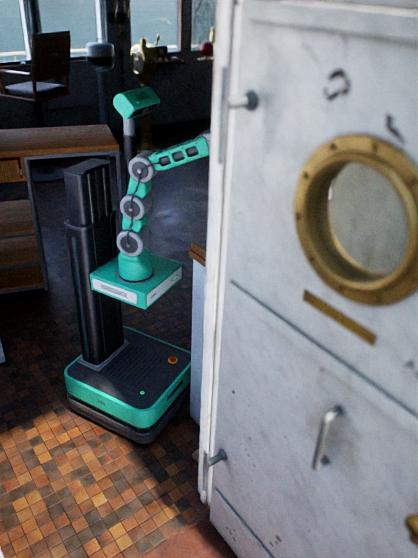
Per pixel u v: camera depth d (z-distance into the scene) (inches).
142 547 72.36
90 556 70.77
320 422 46.25
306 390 46.60
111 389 86.56
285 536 58.03
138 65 216.25
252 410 55.83
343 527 48.03
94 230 78.19
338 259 39.81
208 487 76.81
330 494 48.22
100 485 80.99
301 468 51.09
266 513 60.24
